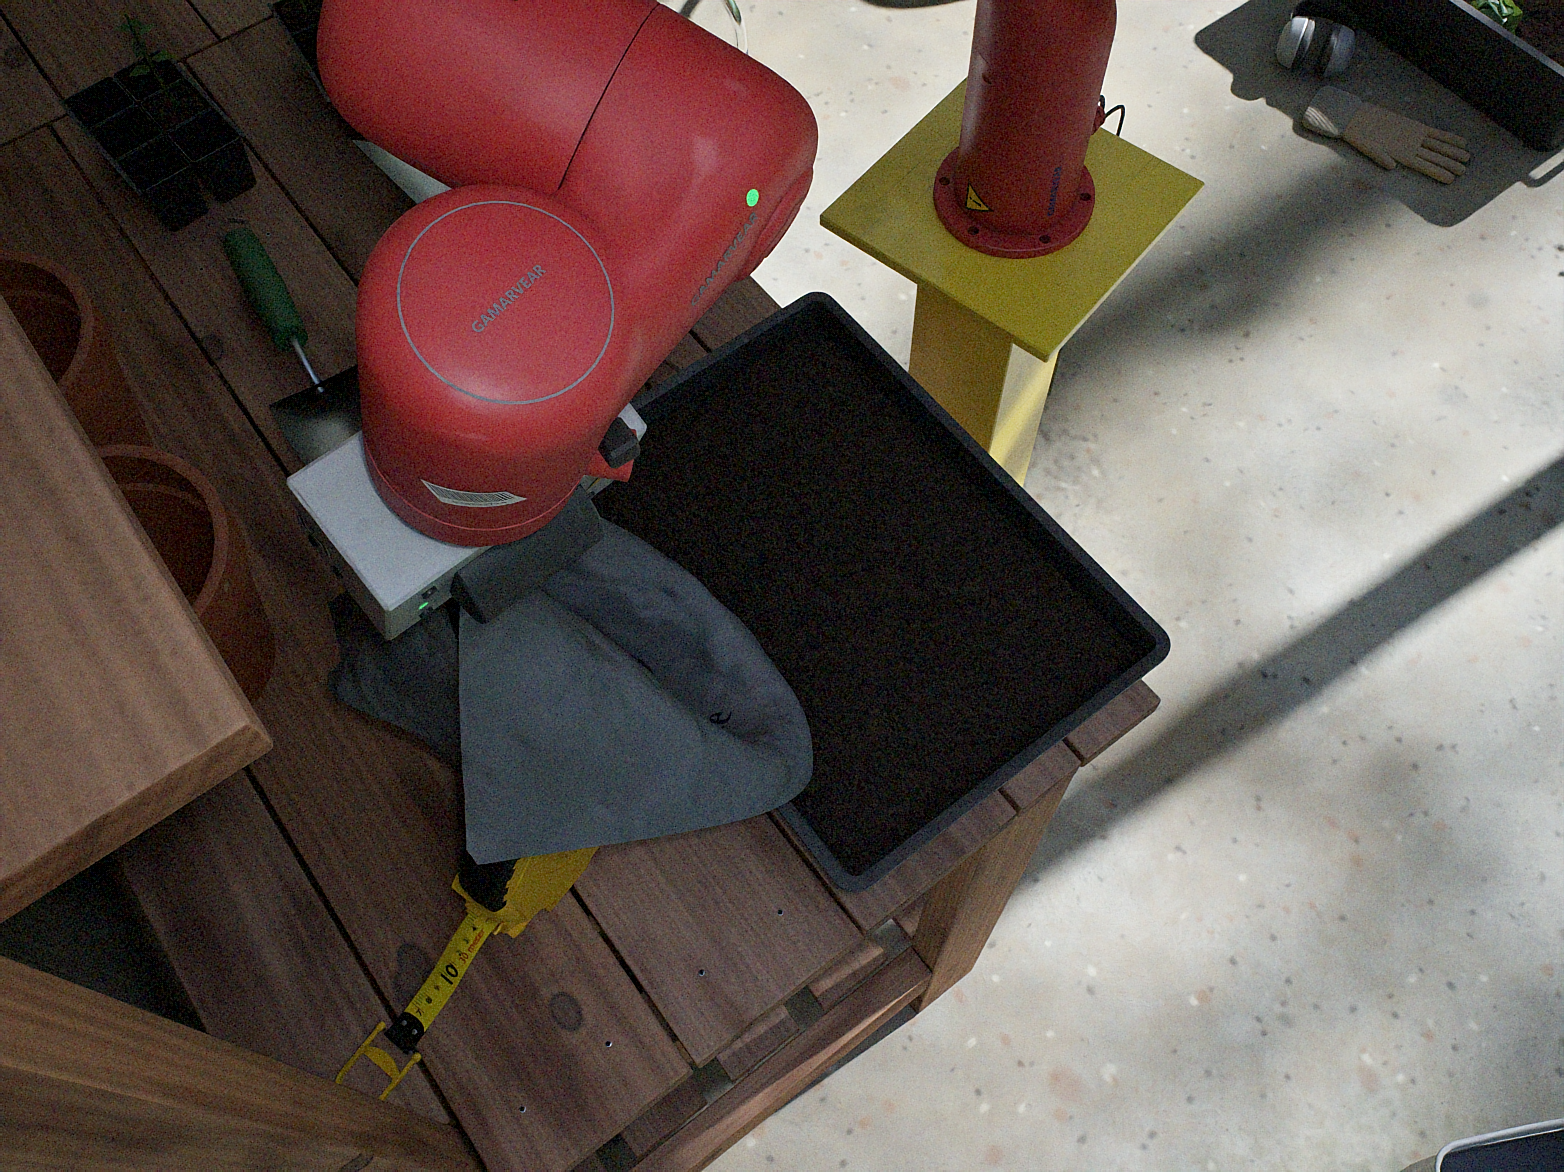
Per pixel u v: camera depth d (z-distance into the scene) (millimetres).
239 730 325
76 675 332
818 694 792
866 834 754
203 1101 392
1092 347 2050
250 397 960
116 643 336
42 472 361
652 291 349
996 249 1002
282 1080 482
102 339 827
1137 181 1042
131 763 321
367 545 456
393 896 788
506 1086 737
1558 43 2319
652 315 351
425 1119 673
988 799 807
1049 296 991
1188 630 1823
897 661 801
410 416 332
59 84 1116
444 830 806
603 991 759
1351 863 1667
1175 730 1755
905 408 893
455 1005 758
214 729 324
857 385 900
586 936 774
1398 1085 1545
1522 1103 1533
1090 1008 1593
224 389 965
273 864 799
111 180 1064
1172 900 1651
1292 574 1859
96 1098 333
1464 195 2176
